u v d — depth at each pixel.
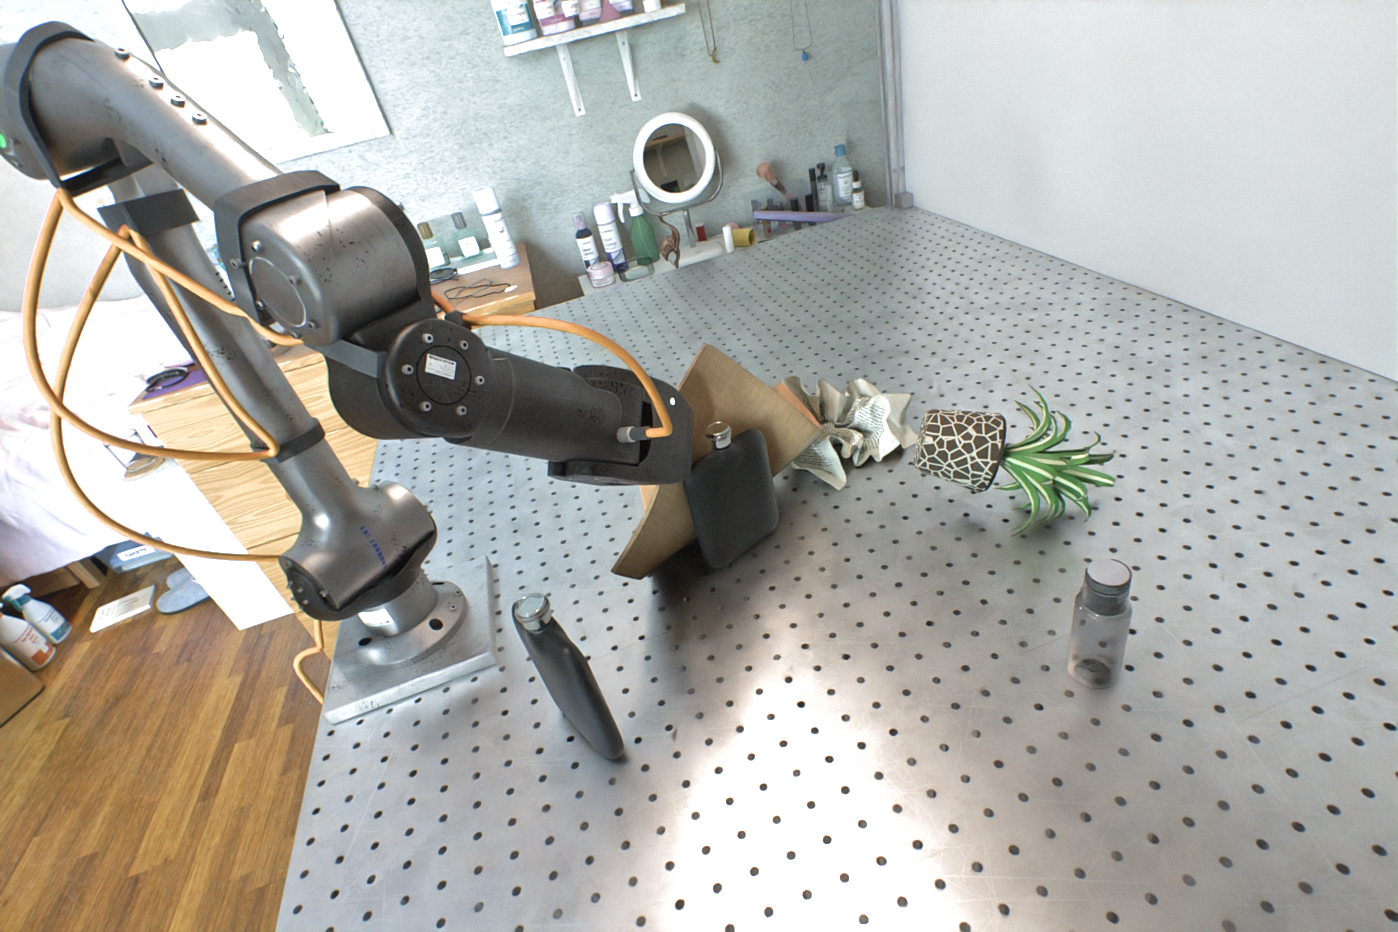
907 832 0.445
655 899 0.443
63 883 1.533
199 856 1.520
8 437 2.262
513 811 0.512
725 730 0.532
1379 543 0.552
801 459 0.799
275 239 0.335
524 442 0.453
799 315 1.125
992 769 0.467
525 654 0.638
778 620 0.611
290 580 0.572
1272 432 0.681
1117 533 0.615
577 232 1.745
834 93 1.815
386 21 1.497
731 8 1.656
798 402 0.771
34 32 0.367
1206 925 0.376
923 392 0.865
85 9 1.365
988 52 1.101
